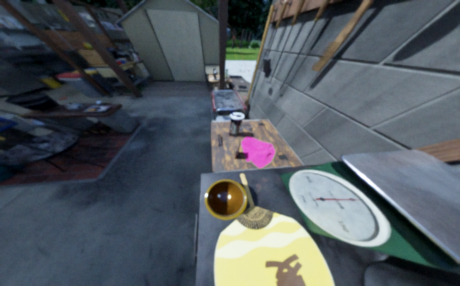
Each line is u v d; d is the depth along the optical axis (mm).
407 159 188
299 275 208
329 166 231
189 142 1413
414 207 131
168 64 3010
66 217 784
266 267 214
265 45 936
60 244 682
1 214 784
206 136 1515
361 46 351
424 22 246
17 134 1049
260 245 237
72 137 1093
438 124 240
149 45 2618
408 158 190
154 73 3202
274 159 623
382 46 308
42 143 1018
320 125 509
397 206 131
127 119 1455
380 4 306
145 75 2824
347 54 388
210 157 1240
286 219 274
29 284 569
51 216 786
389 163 180
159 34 2449
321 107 497
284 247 236
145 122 1720
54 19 2835
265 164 592
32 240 691
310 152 575
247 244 237
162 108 2094
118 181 995
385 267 207
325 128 487
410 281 172
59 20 2858
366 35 338
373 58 327
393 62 292
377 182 154
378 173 165
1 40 2245
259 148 663
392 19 288
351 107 389
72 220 773
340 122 427
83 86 2106
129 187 958
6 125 1008
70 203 851
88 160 1142
